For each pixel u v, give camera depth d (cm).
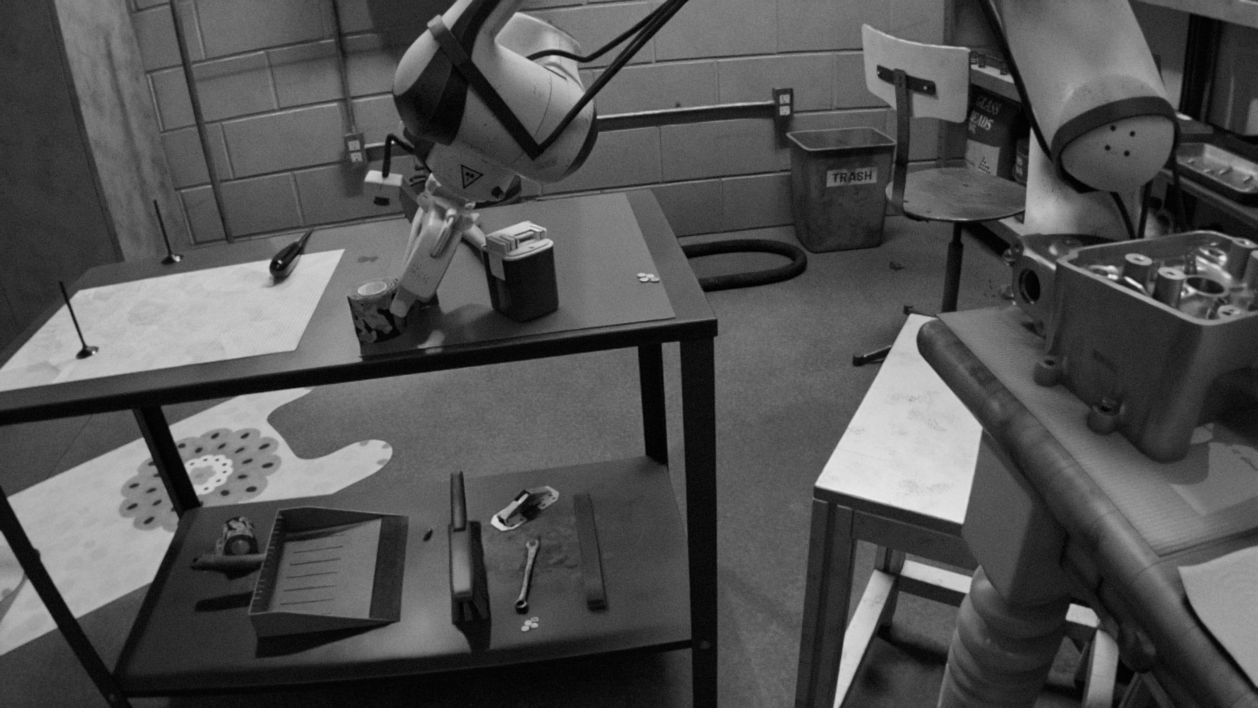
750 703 117.0
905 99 161.5
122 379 81.8
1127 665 39.7
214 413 203.2
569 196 272.4
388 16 237.2
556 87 67.4
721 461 170.6
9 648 130.6
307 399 206.4
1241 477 38.9
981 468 56.6
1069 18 55.6
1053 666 114.9
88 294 105.8
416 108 62.9
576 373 207.4
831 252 263.4
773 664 123.1
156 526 162.8
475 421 191.4
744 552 146.1
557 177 70.9
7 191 199.7
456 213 74.3
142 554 154.8
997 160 247.5
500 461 176.7
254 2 229.1
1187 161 148.5
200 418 201.4
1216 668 29.1
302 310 93.1
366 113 250.8
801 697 89.8
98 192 204.5
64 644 132.3
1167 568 34.3
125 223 216.4
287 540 129.7
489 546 126.3
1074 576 50.0
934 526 69.7
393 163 259.8
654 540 124.8
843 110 268.3
